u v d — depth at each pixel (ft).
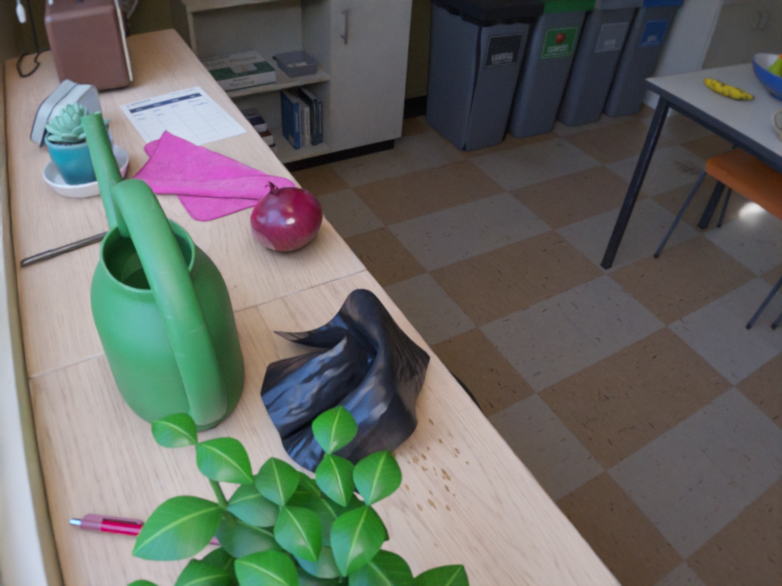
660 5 9.143
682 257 7.481
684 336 6.379
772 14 10.014
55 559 1.281
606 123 10.360
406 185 8.342
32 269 2.029
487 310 6.525
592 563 1.357
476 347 6.102
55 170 2.466
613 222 7.977
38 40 6.398
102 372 1.709
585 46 9.106
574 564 1.354
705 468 5.095
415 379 1.651
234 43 7.657
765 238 7.967
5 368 1.566
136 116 2.938
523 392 5.688
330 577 0.755
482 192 8.325
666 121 10.674
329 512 0.792
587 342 6.237
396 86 8.249
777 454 5.216
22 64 3.468
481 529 1.418
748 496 4.873
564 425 5.414
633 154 9.538
